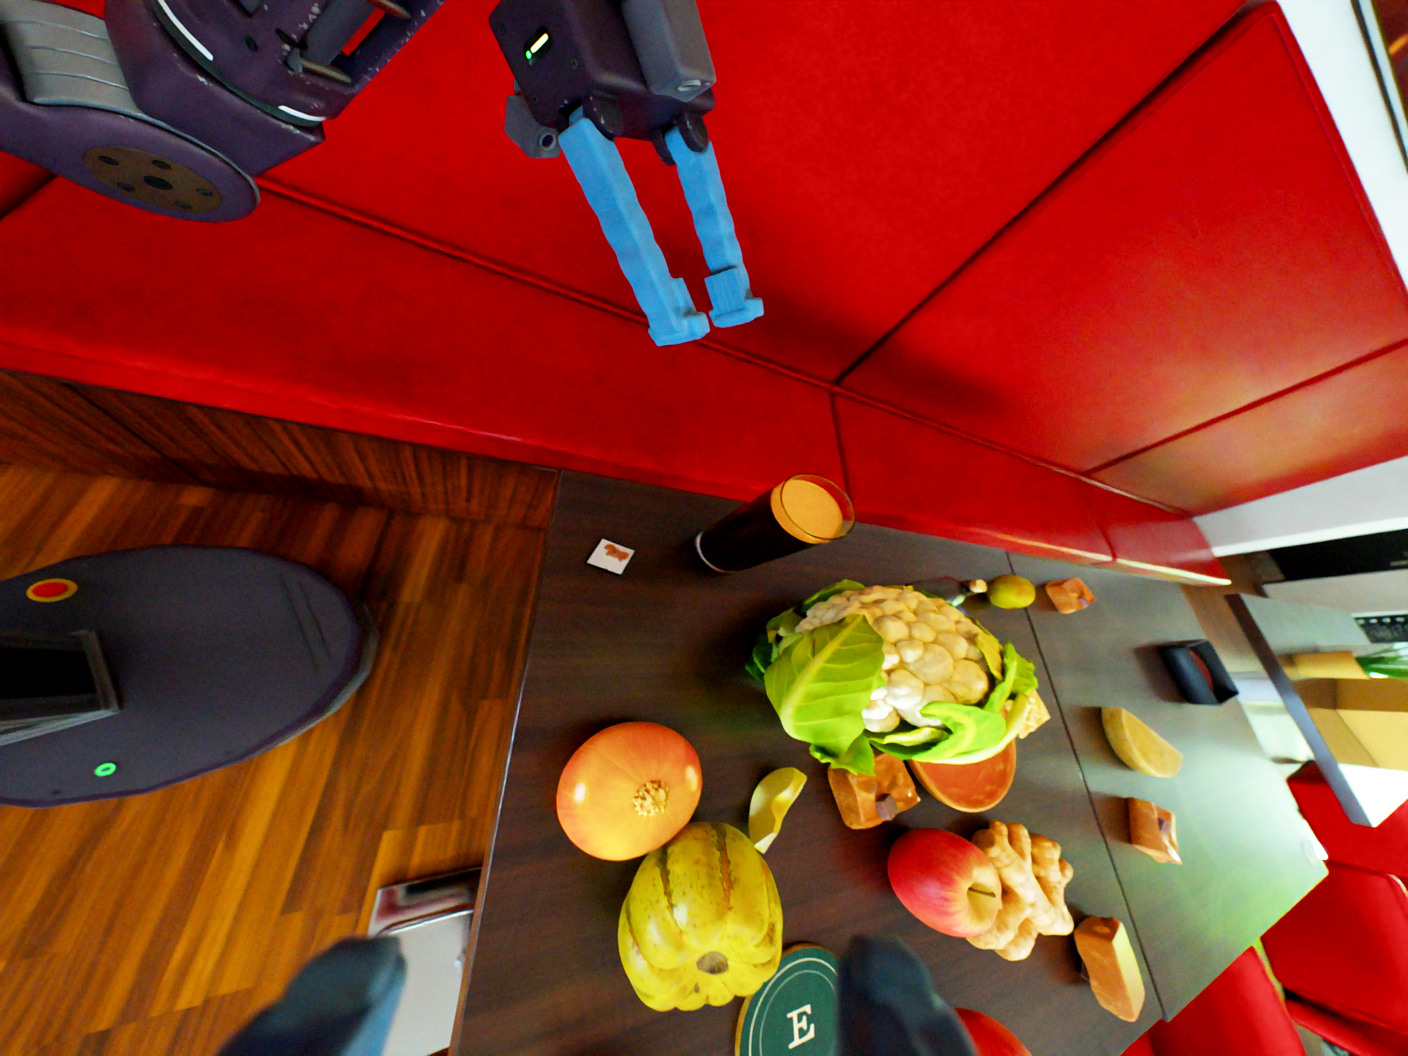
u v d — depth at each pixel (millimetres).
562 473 378
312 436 826
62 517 917
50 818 765
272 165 292
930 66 626
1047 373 1247
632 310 967
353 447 869
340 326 667
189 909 793
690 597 387
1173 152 752
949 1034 86
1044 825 476
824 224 819
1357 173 814
